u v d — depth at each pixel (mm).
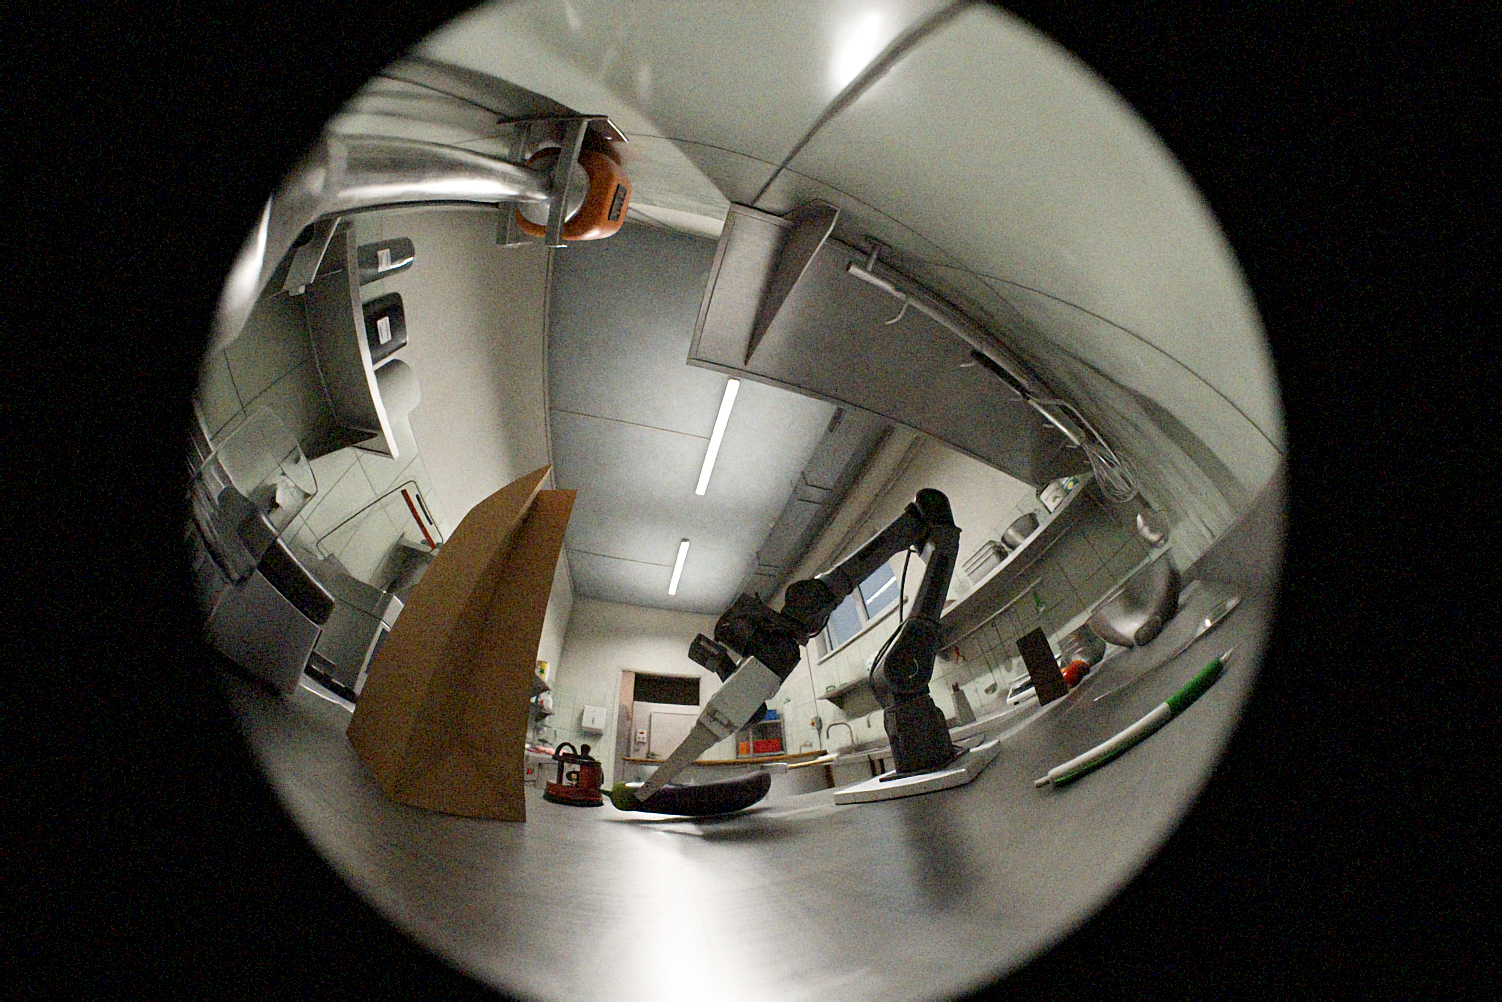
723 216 513
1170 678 63
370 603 385
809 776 944
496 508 280
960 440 656
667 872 85
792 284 323
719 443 2695
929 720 255
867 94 50
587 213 179
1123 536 742
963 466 1819
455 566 222
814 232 272
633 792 209
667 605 4718
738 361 522
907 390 567
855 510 3024
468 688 157
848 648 2635
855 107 61
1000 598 1368
